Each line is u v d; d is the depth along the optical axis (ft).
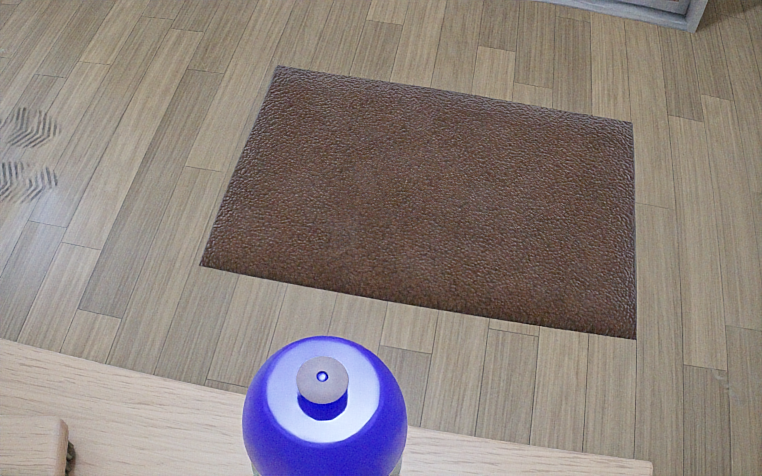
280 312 3.419
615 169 3.944
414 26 4.578
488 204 3.772
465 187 3.827
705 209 3.867
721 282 3.605
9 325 3.301
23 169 3.829
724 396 3.249
